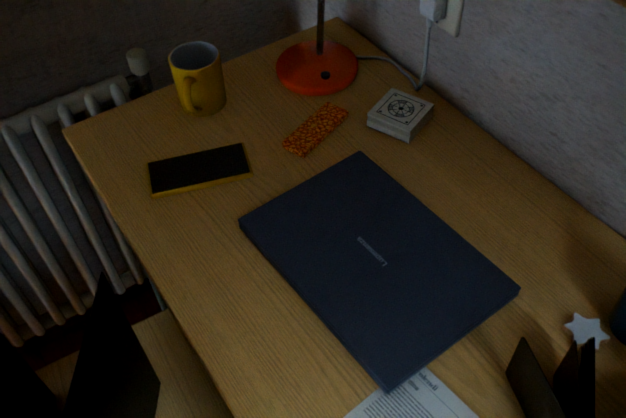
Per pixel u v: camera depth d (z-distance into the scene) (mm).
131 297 1663
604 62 720
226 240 835
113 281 1438
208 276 798
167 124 990
